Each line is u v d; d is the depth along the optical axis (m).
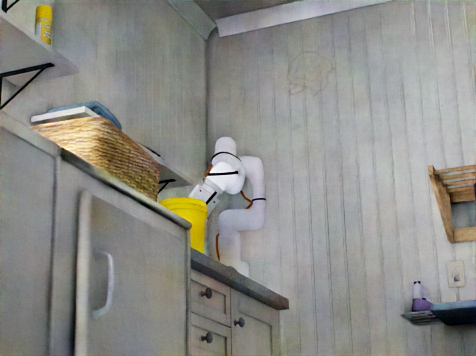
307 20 4.807
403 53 4.551
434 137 4.369
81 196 2.153
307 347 4.314
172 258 2.505
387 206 4.361
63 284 2.059
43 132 2.426
